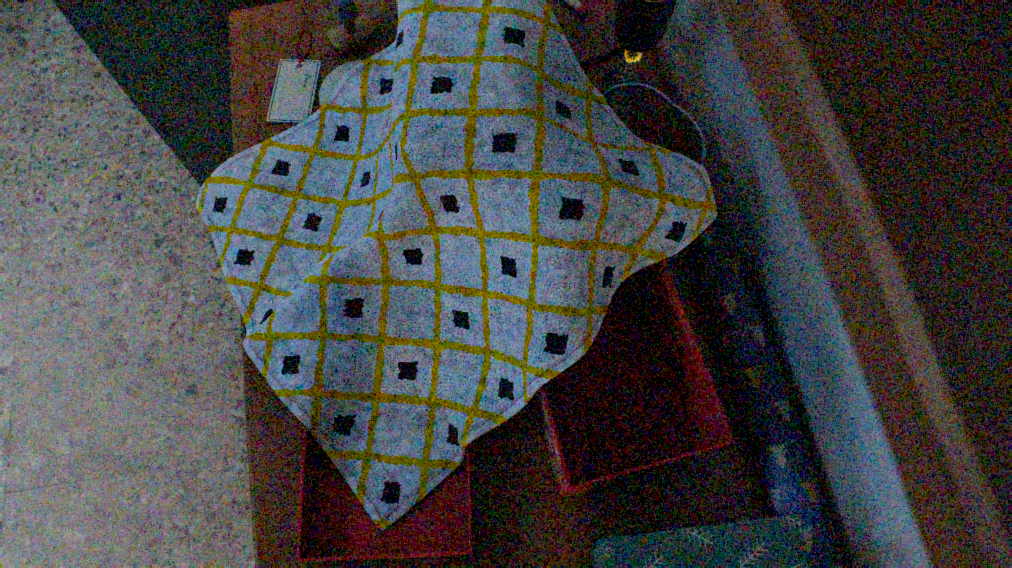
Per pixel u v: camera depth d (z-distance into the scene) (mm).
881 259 120
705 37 650
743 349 586
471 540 538
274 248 662
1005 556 101
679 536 460
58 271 1586
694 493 578
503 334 562
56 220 1638
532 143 519
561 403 604
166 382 1485
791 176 144
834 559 520
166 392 1477
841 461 533
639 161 551
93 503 1387
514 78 537
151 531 1367
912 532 449
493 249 547
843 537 547
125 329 1532
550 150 519
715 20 621
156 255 1601
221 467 1417
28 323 1537
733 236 632
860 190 124
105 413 1459
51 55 1832
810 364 559
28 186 1675
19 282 1576
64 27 1870
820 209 135
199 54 935
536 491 579
